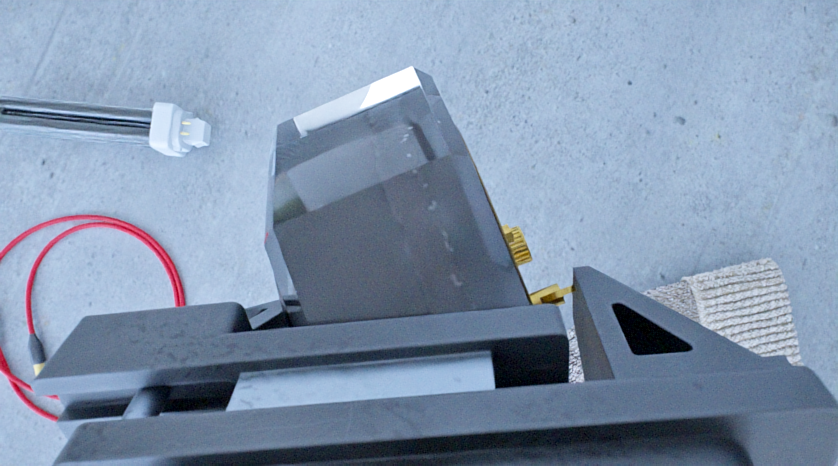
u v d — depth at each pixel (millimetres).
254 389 89
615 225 464
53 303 446
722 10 480
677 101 473
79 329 104
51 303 446
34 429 439
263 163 459
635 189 466
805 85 477
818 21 481
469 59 470
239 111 461
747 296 423
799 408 70
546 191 464
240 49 465
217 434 79
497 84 469
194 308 105
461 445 74
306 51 466
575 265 460
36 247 449
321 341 92
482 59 470
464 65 469
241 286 451
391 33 470
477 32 472
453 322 92
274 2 468
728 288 422
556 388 77
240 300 450
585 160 467
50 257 448
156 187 455
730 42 478
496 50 471
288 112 462
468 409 76
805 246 467
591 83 472
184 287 450
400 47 469
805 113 475
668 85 473
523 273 459
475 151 465
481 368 86
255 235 454
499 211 462
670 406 72
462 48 470
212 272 451
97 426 83
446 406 77
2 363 438
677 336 117
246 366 91
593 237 462
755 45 478
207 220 454
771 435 72
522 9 474
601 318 125
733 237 466
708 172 469
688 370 109
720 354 111
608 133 469
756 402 71
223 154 458
